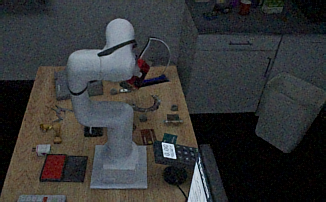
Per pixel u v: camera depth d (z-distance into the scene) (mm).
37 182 1093
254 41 2310
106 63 823
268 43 2333
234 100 2646
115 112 970
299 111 2276
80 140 1251
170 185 1119
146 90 1518
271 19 2329
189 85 2520
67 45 2749
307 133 2746
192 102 2610
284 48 2393
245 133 2697
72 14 2582
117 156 1073
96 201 1053
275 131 2512
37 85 1494
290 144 2476
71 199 1053
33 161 1160
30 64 2826
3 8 2492
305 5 2441
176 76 1621
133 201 1062
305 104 2525
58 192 1069
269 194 2248
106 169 1052
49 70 1590
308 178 2378
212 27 2178
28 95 2886
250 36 2280
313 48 2422
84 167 1150
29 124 1299
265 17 2349
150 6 2611
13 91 2915
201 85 2510
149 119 1368
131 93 1494
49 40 2702
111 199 1062
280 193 2260
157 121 1361
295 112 2304
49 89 1477
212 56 2351
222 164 2426
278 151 2565
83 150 1214
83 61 819
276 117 2444
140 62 1265
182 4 2630
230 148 2556
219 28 2188
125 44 834
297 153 2562
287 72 2540
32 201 1020
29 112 1352
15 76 2886
